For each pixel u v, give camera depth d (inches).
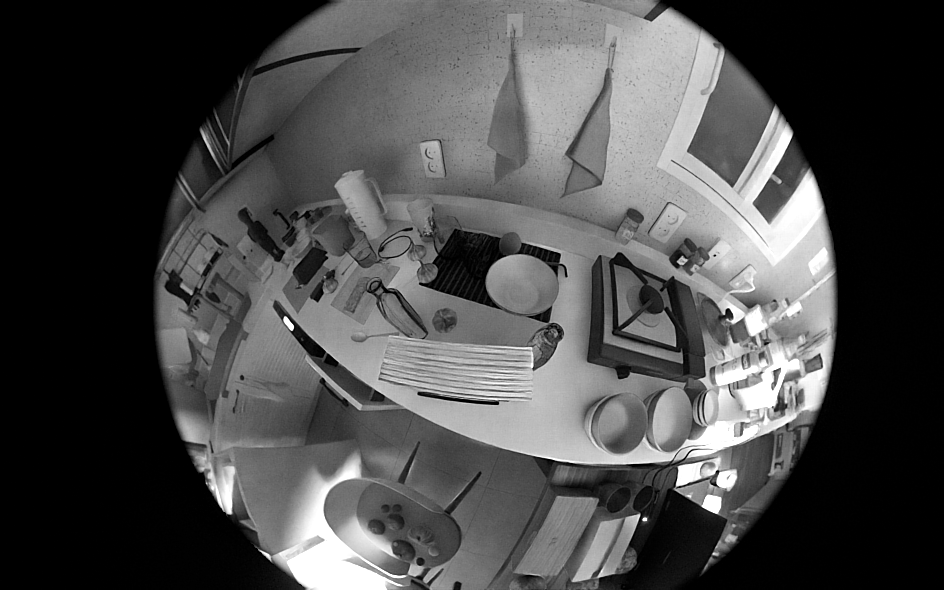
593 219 17.29
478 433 10.95
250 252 15.96
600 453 9.56
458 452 33.05
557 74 6.40
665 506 5.90
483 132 12.78
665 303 13.17
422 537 9.67
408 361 6.85
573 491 9.55
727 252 10.15
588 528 6.67
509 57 5.52
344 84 6.54
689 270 14.00
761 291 8.43
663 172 9.41
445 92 9.37
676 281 13.83
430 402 12.02
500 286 16.57
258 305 16.42
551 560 4.60
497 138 11.27
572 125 9.97
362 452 29.86
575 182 13.41
